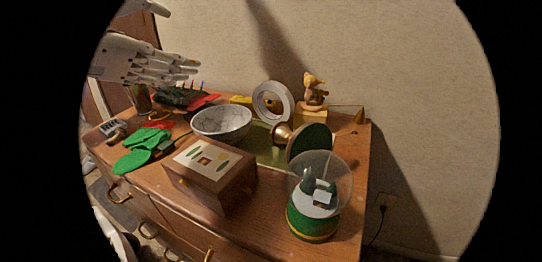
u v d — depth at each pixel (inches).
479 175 19.46
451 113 17.72
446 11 13.41
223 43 23.83
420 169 22.51
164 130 18.36
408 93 18.58
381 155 23.73
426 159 21.50
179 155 11.57
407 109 19.47
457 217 23.85
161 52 8.89
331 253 9.29
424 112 18.87
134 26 28.34
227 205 10.37
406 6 14.68
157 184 12.78
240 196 11.46
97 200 40.14
